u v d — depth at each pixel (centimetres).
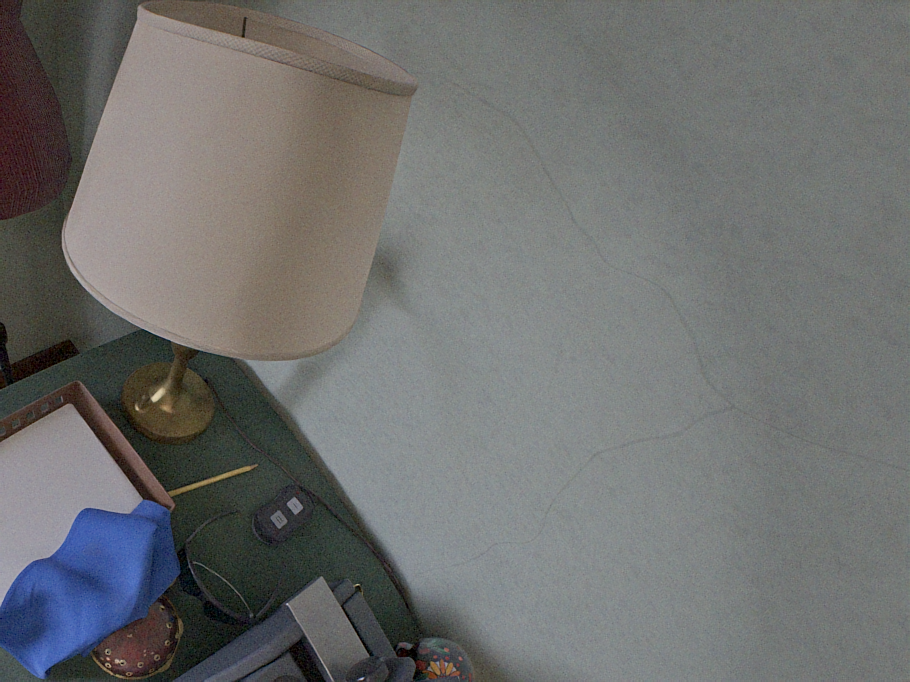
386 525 52.0
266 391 63.7
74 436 55.2
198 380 59.1
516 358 25.2
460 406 33.3
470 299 26.7
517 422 27.8
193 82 14.7
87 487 52.9
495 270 23.0
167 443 57.4
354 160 15.7
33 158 36.8
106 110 20.8
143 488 55.0
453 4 12.4
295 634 36.5
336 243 20.3
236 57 12.7
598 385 19.1
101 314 105.3
